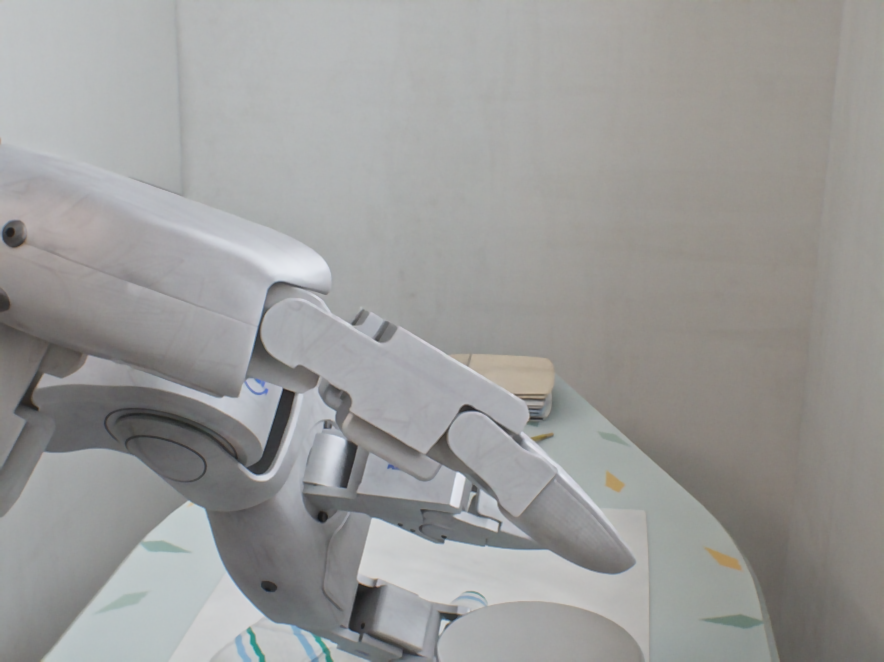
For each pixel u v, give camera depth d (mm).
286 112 1313
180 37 1306
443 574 784
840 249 1161
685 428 1350
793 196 1269
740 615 744
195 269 271
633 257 1307
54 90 1023
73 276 272
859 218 1081
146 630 715
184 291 271
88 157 1096
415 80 1286
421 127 1299
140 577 775
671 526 858
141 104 1212
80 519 1122
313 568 458
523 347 1349
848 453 1072
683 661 694
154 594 755
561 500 290
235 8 1290
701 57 1244
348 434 282
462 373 283
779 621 1397
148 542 821
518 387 1044
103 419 401
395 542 825
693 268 1302
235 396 277
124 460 1219
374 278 1349
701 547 828
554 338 1342
